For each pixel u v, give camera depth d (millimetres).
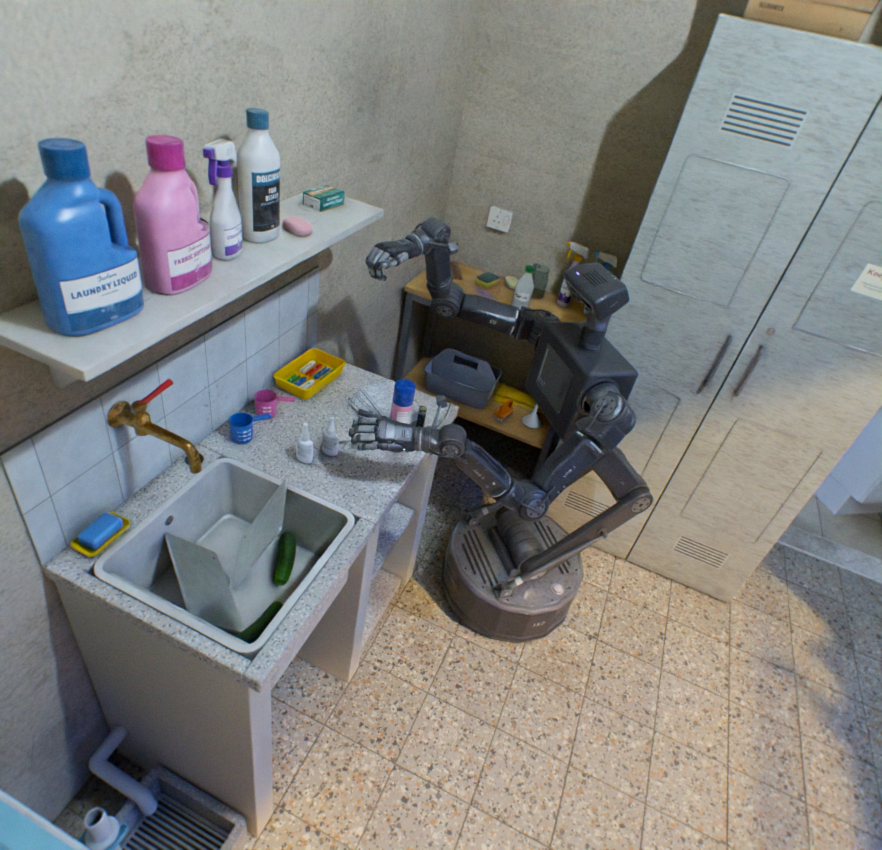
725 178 1723
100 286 901
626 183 2336
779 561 2784
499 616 2075
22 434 1054
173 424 1424
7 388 994
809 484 2104
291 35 1321
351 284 2062
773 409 2016
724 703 2164
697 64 2054
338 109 1598
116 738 1555
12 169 873
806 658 2379
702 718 2105
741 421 2082
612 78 2173
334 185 1720
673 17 2013
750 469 2162
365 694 1976
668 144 2212
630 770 1923
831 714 2201
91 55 919
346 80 1583
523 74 2279
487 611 2092
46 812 1535
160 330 970
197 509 1485
